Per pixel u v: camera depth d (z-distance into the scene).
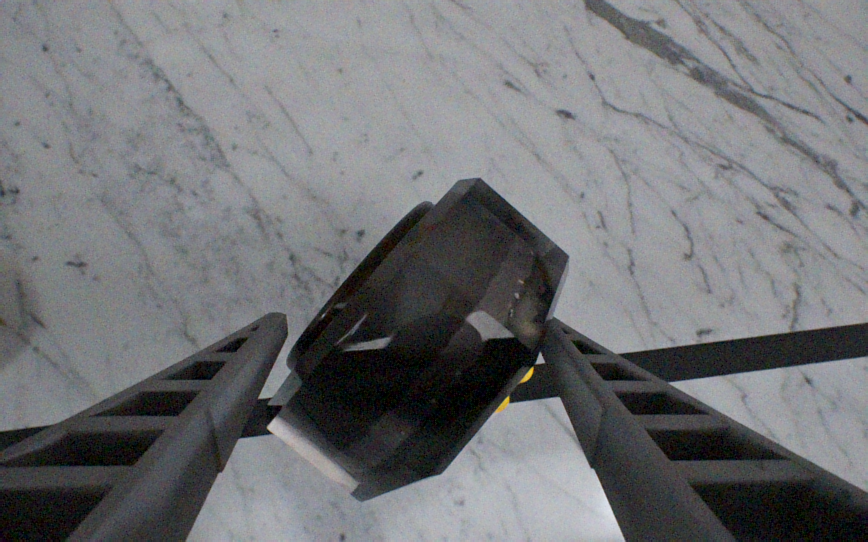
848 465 0.258
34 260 0.262
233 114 0.284
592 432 0.088
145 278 0.262
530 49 0.302
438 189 0.280
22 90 0.282
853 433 0.262
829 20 0.316
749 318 0.272
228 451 0.087
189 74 0.288
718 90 0.302
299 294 0.264
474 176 0.283
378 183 0.279
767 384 0.265
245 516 0.240
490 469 0.250
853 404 0.265
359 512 0.243
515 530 0.244
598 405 0.086
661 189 0.286
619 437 0.079
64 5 0.294
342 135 0.285
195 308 0.260
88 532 0.053
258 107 0.286
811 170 0.293
